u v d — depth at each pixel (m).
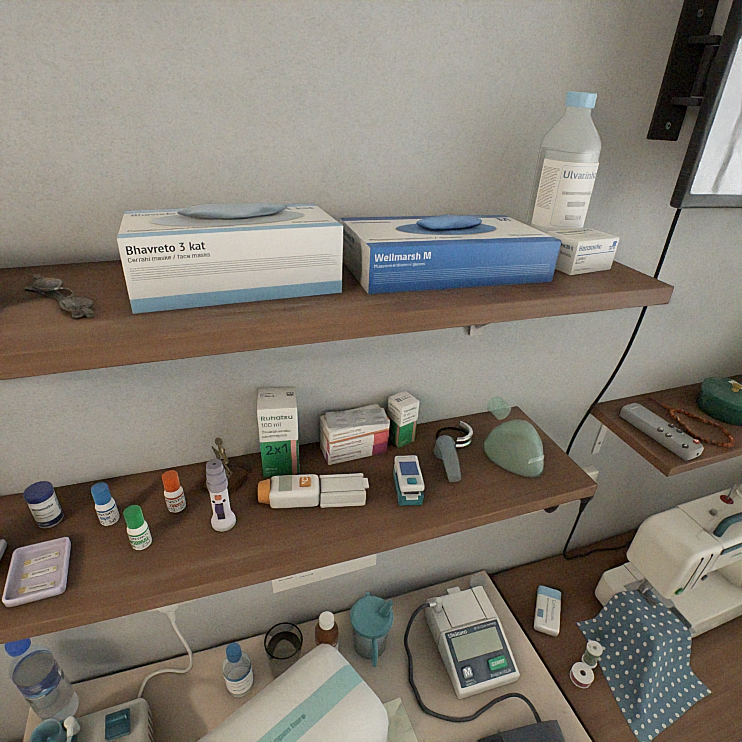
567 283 0.526
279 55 0.481
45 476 0.628
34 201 0.473
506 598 1.064
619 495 1.160
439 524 0.618
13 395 0.561
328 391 0.713
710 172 0.595
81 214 0.493
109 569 0.535
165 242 0.386
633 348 0.898
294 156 0.535
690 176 0.589
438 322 0.452
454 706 0.829
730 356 1.025
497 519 0.650
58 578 0.516
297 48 0.483
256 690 0.837
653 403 0.948
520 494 0.671
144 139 0.479
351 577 0.962
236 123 0.499
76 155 0.466
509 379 0.827
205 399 0.651
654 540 0.890
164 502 0.627
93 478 0.654
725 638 0.991
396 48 0.513
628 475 1.126
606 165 0.676
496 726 0.802
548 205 0.591
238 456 0.713
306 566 0.566
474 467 0.716
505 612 0.991
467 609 0.935
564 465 0.729
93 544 0.563
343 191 0.573
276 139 0.520
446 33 0.522
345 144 0.547
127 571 0.534
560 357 0.843
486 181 0.628
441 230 0.510
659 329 0.896
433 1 0.501
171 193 0.512
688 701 0.878
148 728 0.726
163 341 0.373
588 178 0.574
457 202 0.629
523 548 1.131
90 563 0.540
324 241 0.436
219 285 0.420
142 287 0.397
